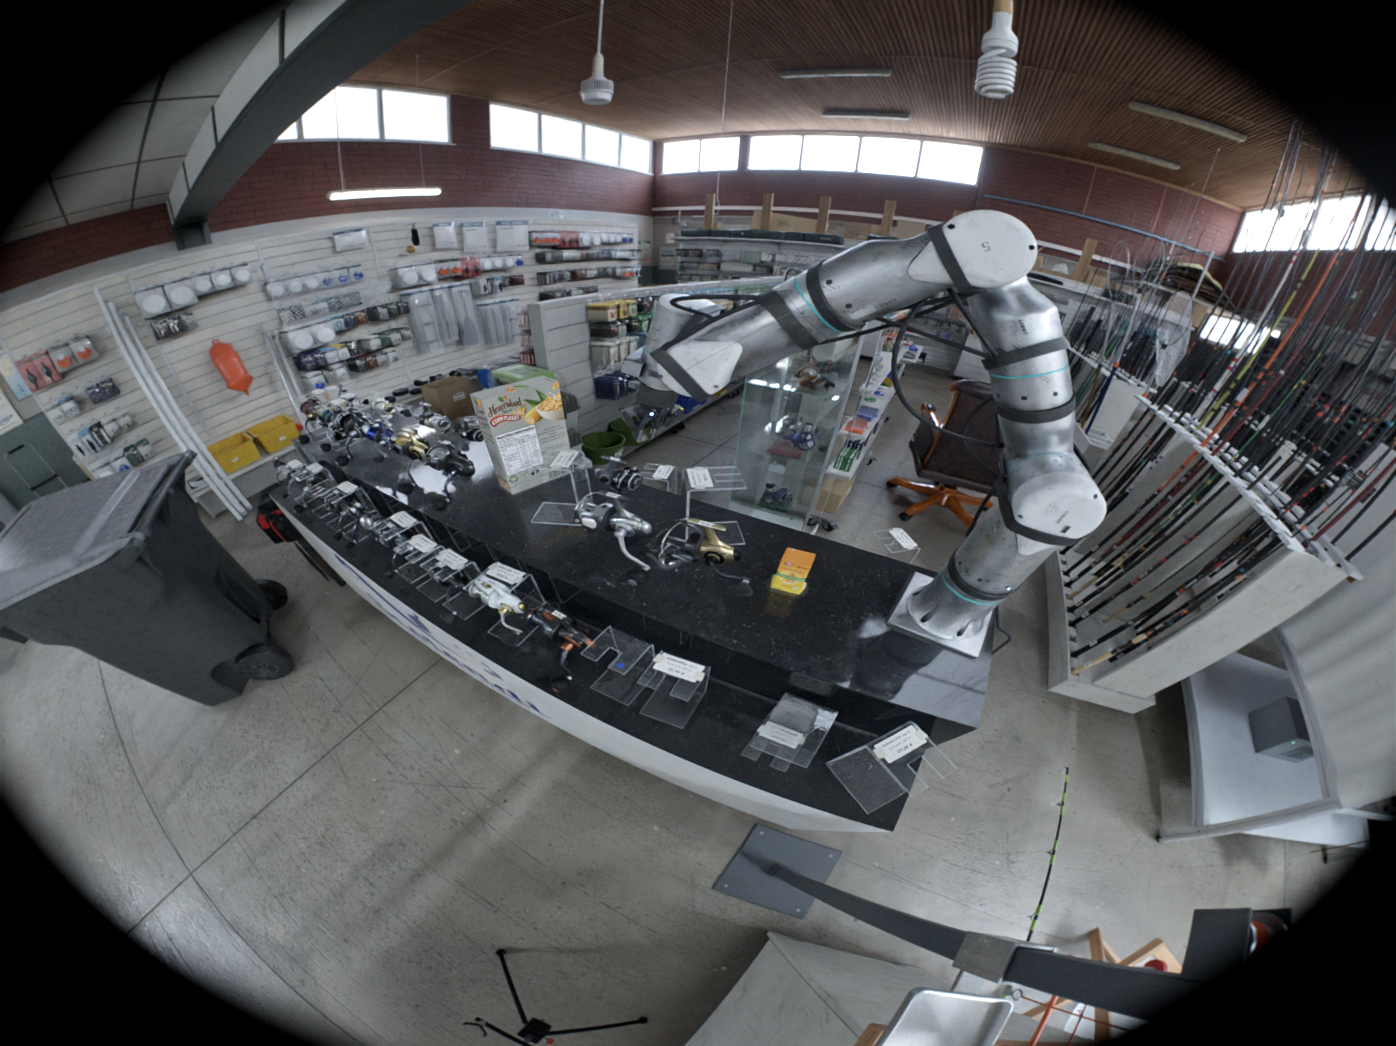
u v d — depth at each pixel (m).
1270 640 1.331
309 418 1.199
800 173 5.569
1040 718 1.374
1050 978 0.110
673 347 0.530
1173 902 0.549
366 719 1.269
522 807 1.085
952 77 2.197
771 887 0.888
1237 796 0.714
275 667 1.293
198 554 1.085
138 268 1.172
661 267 8.143
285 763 1.028
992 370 0.461
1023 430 0.478
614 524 0.763
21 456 1.375
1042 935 0.607
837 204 5.788
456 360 3.987
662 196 6.847
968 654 0.661
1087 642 1.546
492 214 4.639
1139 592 1.515
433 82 2.396
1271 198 1.817
